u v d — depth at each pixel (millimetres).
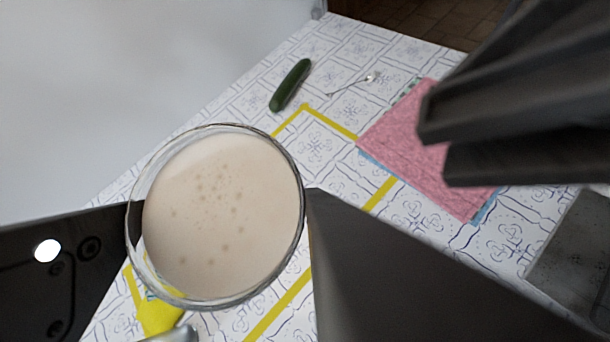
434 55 553
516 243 337
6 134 417
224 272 81
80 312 65
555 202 350
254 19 621
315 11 732
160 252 85
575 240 315
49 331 57
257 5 604
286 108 589
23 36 364
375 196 421
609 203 326
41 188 506
